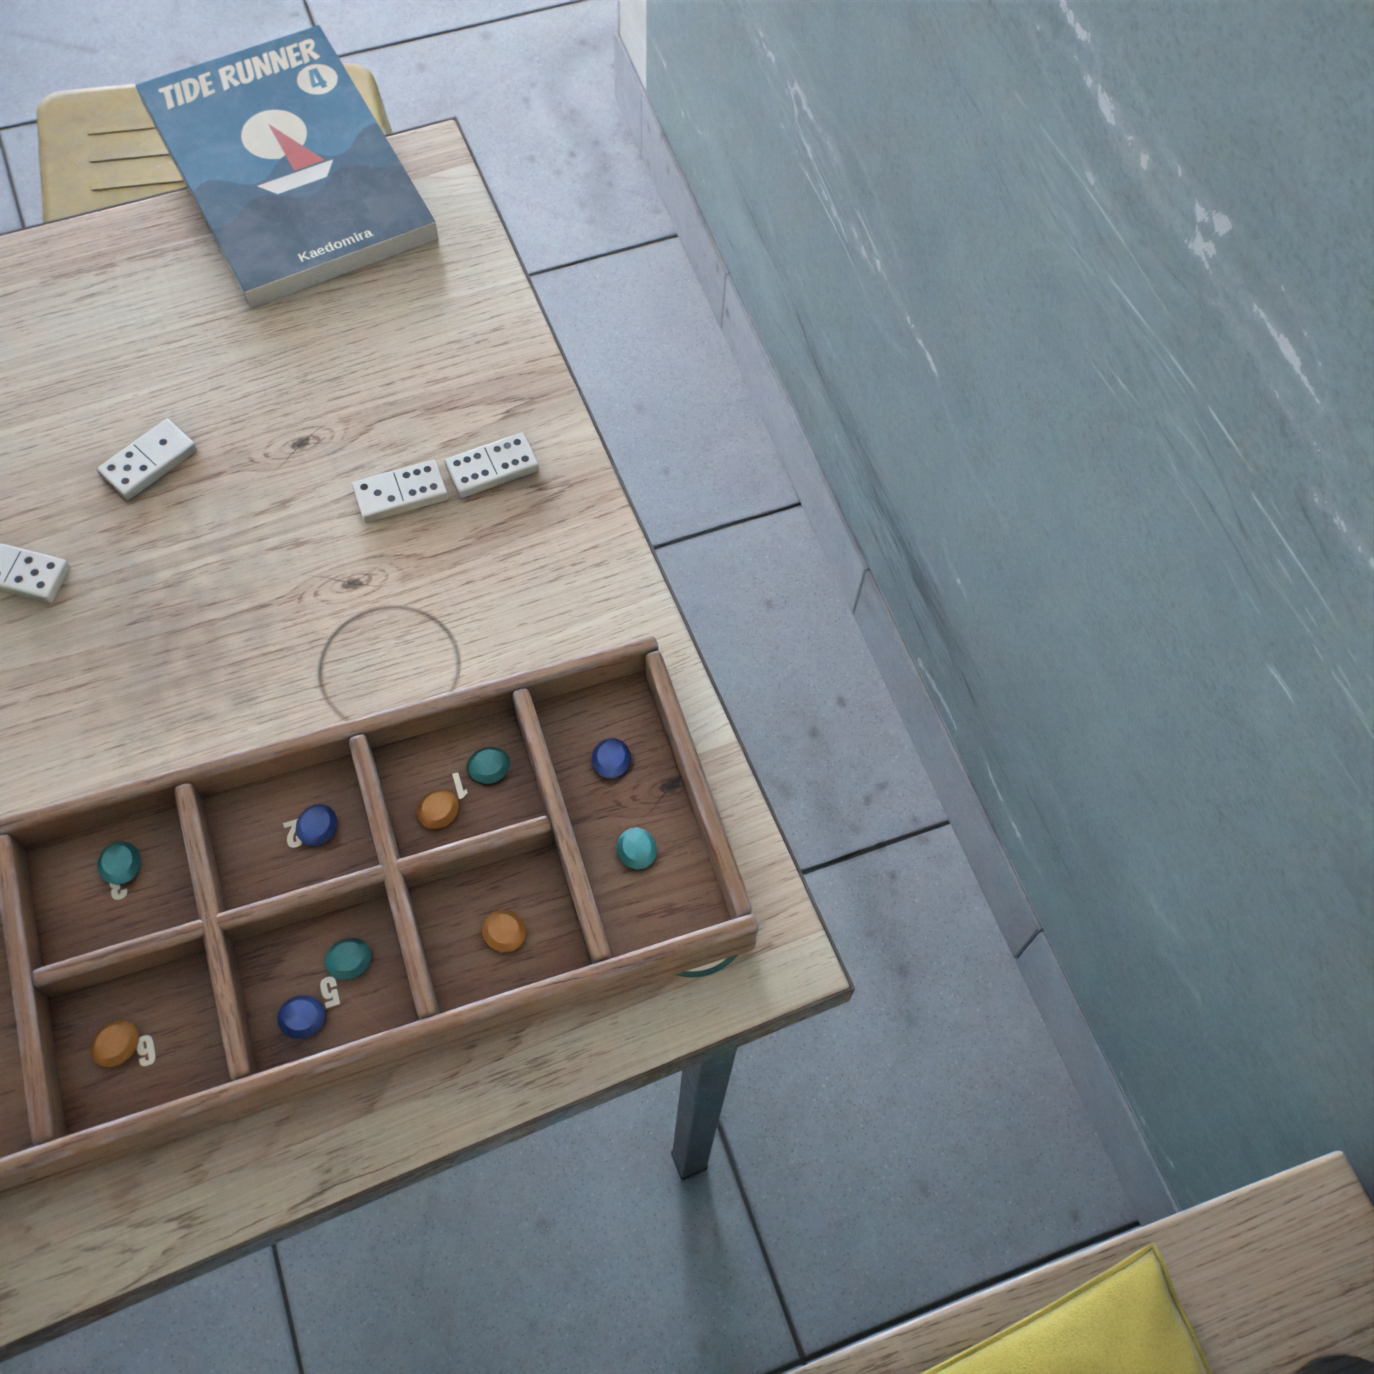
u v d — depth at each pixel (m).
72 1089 0.708
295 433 0.879
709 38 1.554
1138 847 1.163
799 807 1.560
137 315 0.910
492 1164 1.402
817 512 1.666
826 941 0.761
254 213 0.927
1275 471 0.849
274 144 0.950
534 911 0.750
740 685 1.617
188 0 2.009
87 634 0.820
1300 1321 0.948
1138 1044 1.284
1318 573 0.840
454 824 0.768
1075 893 1.311
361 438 0.879
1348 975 0.940
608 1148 1.411
